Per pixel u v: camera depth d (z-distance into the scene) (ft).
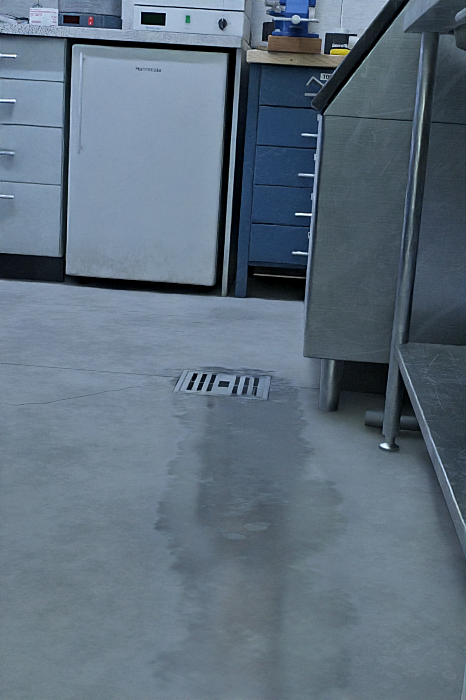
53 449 6.631
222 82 11.767
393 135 7.279
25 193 12.246
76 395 7.872
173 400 7.905
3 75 11.972
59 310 10.986
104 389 8.085
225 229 12.209
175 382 8.423
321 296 7.560
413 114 7.239
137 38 11.689
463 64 7.143
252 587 4.890
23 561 5.009
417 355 6.558
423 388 5.757
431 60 6.475
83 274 12.365
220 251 12.879
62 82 12.000
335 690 4.059
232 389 8.320
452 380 5.978
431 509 6.020
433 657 4.357
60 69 11.909
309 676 4.148
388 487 6.334
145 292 12.354
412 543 5.518
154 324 10.592
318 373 9.017
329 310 7.578
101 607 4.604
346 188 7.382
